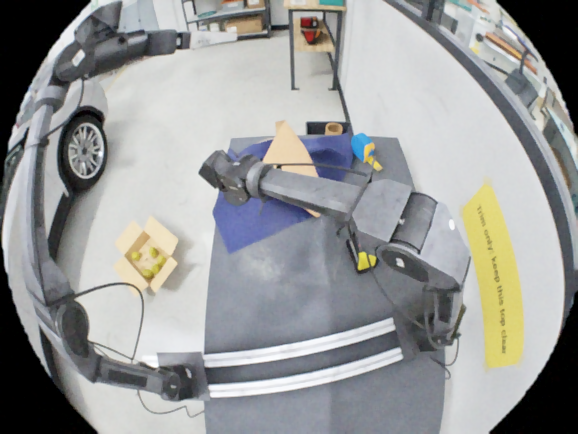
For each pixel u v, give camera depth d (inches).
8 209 23.19
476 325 17.57
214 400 18.19
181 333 47.96
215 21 112.91
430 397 17.20
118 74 118.15
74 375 36.45
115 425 30.90
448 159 24.03
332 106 83.22
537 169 11.21
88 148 63.10
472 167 19.65
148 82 103.00
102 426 27.78
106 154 72.57
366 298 23.11
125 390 38.82
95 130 64.95
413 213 9.97
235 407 17.93
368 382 18.95
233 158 29.20
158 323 48.79
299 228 27.05
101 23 5.68
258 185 14.18
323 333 21.62
